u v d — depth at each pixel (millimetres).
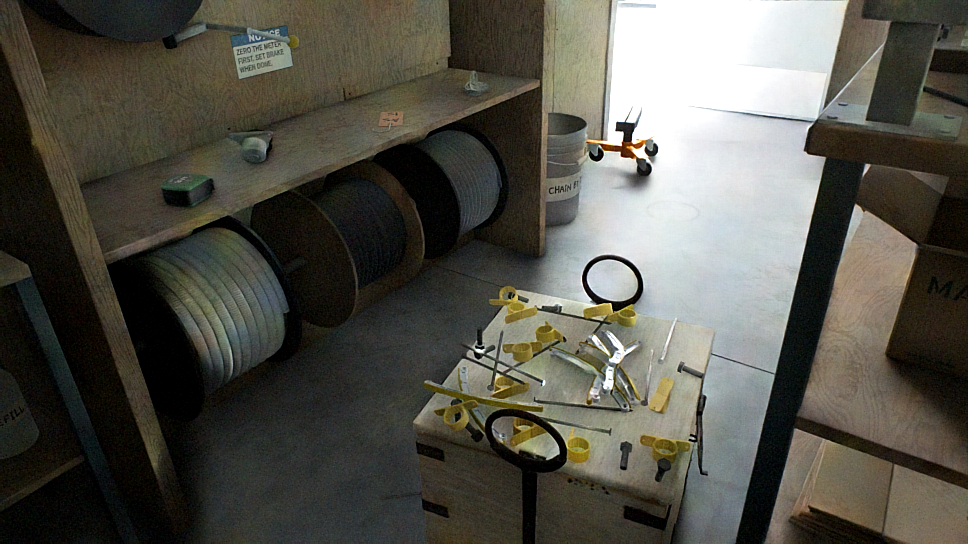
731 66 3793
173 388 1390
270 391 1766
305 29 1727
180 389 1371
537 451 1009
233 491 1467
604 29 3155
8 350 1360
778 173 3042
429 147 1964
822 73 3554
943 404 877
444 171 1872
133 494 1422
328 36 1795
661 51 4022
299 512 1411
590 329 1291
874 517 1089
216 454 1567
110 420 1302
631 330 1285
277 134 1653
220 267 1388
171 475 1314
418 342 1946
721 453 1529
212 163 1478
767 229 2539
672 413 1075
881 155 666
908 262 1213
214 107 1573
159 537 1364
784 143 3403
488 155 2054
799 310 803
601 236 2523
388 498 1432
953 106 729
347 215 1665
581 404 1089
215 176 1405
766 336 1927
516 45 2085
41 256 1145
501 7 2060
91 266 1076
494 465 1046
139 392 1208
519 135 2217
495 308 2097
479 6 2103
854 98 767
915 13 610
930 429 837
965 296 873
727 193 2854
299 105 1802
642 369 1178
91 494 1469
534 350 1220
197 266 1370
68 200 1021
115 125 1397
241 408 1709
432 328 2008
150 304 1282
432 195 1932
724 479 1461
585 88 3154
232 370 1419
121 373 1169
